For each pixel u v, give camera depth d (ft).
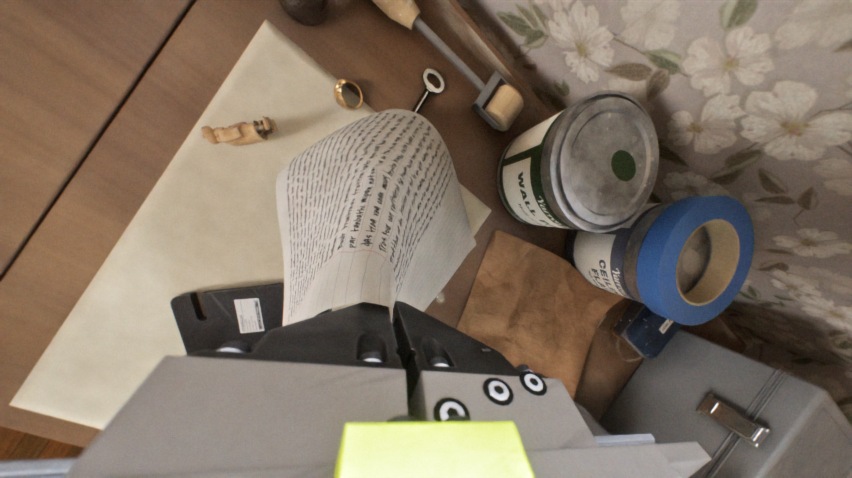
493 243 1.153
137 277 0.847
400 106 0.954
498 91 0.972
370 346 0.271
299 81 0.858
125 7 0.720
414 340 0.293
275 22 0.812
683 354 1.441
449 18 0.940
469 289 1.181
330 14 0.845
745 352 1.999
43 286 0.790
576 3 0.825
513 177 0.959
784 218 1.004
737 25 0.645
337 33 0.860
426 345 0.299
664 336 1.365
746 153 0.888
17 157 0.722
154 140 0.792
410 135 0.712
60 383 0.848
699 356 1.381
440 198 0.781
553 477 0.187
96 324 0.843
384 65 0.915
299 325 0.258
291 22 0.823
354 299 0.361
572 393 1.417
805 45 0.604
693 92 0.832
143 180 0.803
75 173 0.772
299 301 0.576
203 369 0.166
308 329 0.255
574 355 1.395
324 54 0.862
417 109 0.951
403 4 0.829
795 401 1.058
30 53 0.691
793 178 0.863
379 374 0.208
